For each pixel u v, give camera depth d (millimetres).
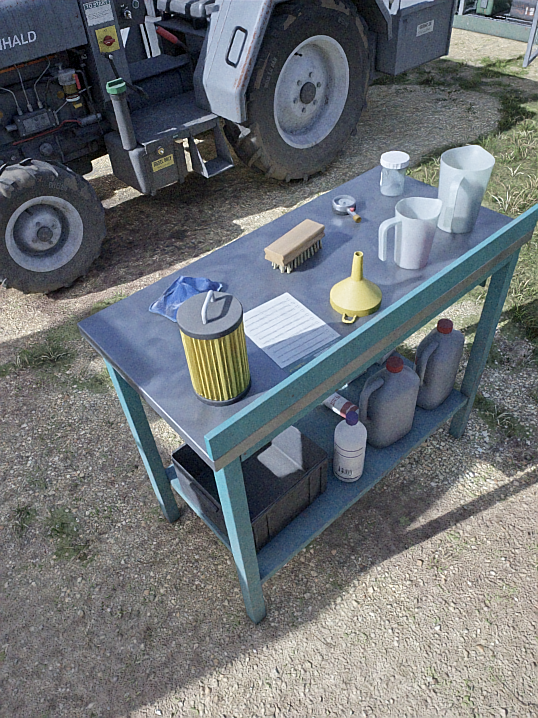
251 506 1533
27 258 2484
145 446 1475
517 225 1273
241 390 1015
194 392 1030
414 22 3217
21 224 2408
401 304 1090
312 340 1119
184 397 1034
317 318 1165
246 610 1518
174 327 1177
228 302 938
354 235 1378
